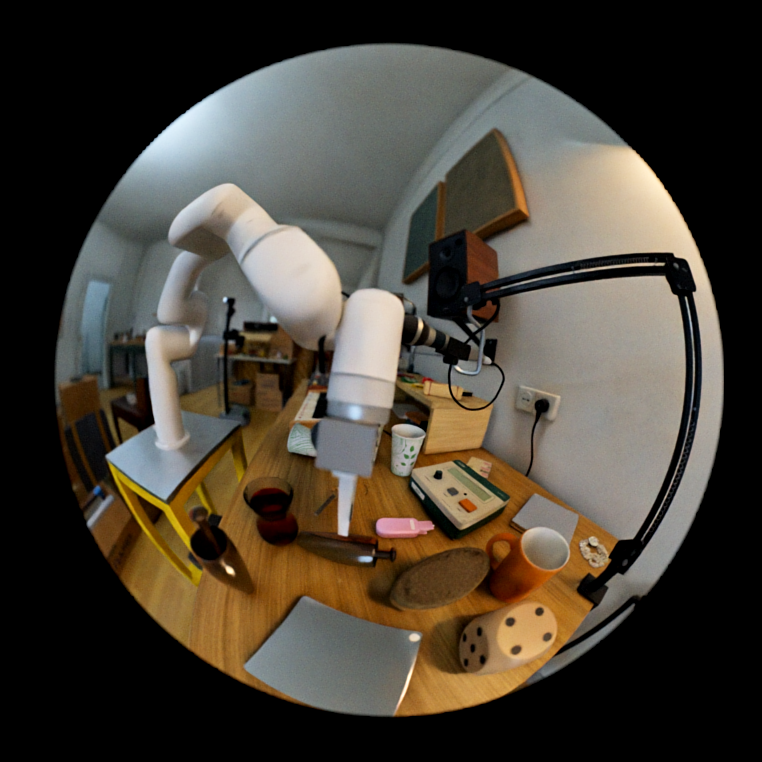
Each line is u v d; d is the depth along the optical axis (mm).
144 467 151
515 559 125
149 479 140
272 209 1767
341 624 82
